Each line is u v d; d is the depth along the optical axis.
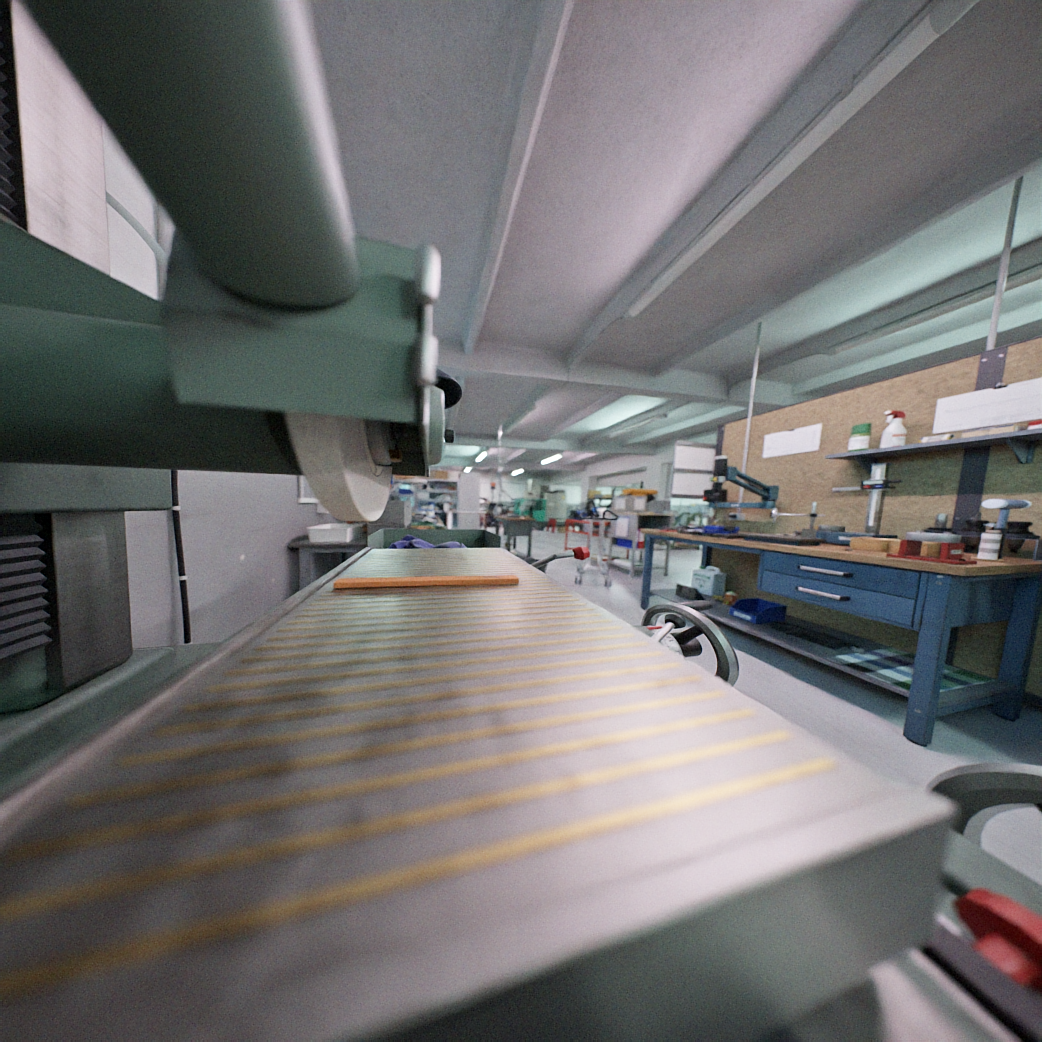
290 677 0.106
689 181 1.219
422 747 0.077
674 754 0.077
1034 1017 0.074
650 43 0.855
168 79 0.053
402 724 0.085
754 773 0.072
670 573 3.548
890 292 1.852
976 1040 0.067
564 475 11.015
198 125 0.058
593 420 4.659
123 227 0.571
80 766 0.069
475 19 0.813
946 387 1.298
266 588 1.105
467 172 1.187
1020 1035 0.073
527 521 3.681
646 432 5.423
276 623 0.152
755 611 1.807
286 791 0.064
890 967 0.072
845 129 1.049
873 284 1.785
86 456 0.162
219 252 0.080
